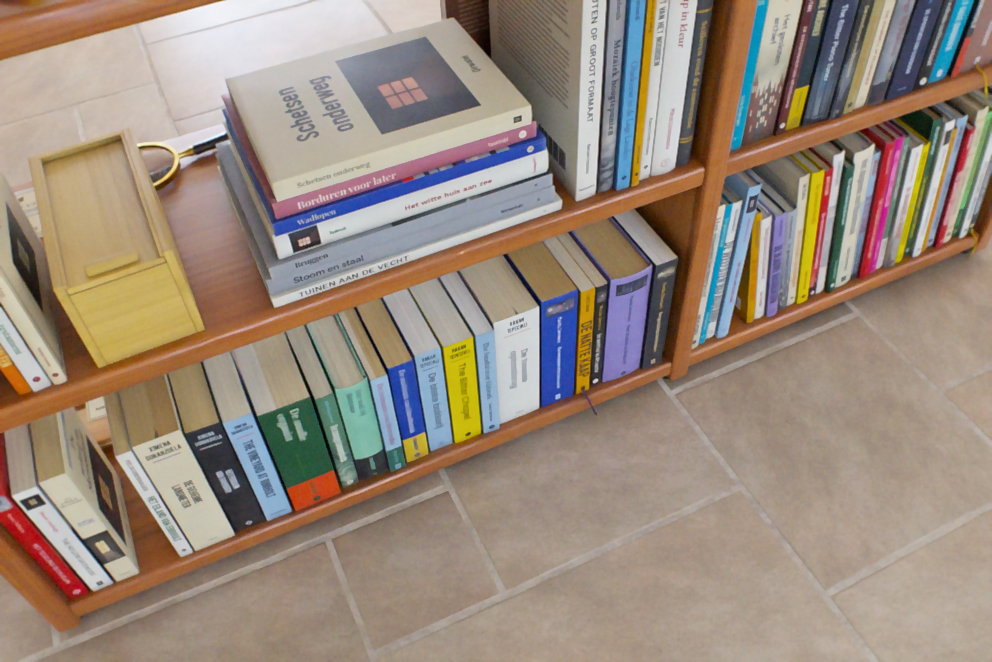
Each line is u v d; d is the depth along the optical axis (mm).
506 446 1157
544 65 851
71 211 769
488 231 864
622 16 761
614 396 1163
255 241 824
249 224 817
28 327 708
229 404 903
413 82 814
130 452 854
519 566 1042
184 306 769
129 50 1878
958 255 1363
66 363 777
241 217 849
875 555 1032
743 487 1103
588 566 1038
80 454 922
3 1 554
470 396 1041
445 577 1036
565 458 1141
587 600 1010
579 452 1146
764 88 901
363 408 967
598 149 869
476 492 1112
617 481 1115
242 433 909
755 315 1209
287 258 784
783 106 930
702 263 1037
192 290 832
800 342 1257
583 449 1149
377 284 835
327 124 774
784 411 1177
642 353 1144
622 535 1064
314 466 996
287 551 1067
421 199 802
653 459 1135
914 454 1123
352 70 832
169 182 939
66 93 1775
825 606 993
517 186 842
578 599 1011
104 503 948
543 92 876
